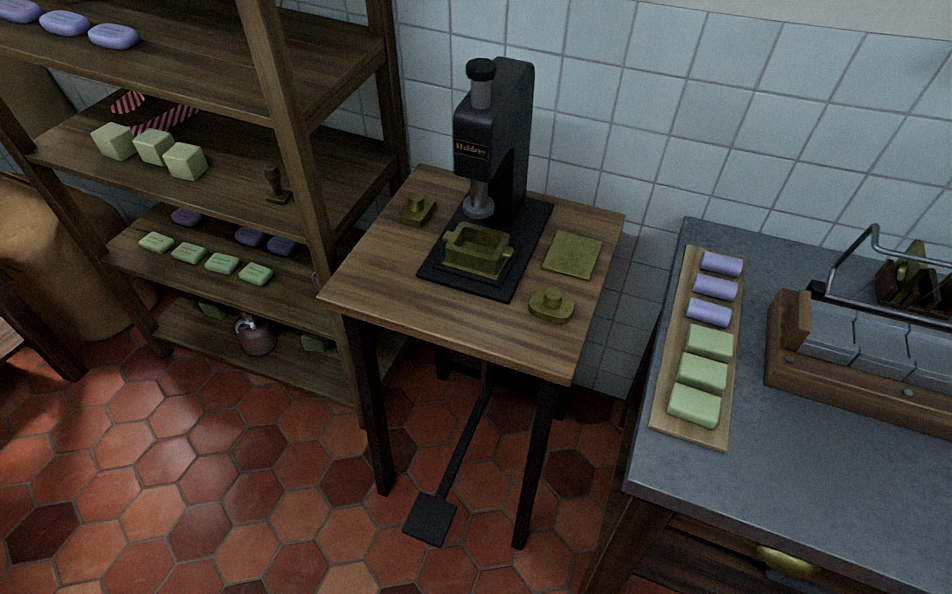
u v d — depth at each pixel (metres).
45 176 1.525
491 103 0.935
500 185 1.166
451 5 1.249
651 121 1.268
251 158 1.487
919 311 1.191
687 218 1.383
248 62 1.204
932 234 1.233
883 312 1.077
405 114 1.495
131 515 1.737
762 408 1.040
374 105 1.510
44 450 1.870
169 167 1.403
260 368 1.917
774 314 1.130
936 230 1.224
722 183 1.312
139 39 1.254
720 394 1.038
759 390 1.065
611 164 1.378
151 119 1.588
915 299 1.206
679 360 1.091
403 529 1.455
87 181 2.275
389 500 1.772
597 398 2.028
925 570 0.871
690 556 1.494
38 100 1.869
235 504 1.759
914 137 1.116
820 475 0.959
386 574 1.634
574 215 1.306
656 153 1.317
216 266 1.693
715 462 0.968
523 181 1.241
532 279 1.171
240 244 1.792
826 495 0.938
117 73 1.155
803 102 1.136
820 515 0.916
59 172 2.300
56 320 2.067
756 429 1.011
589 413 1.988
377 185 1.465
